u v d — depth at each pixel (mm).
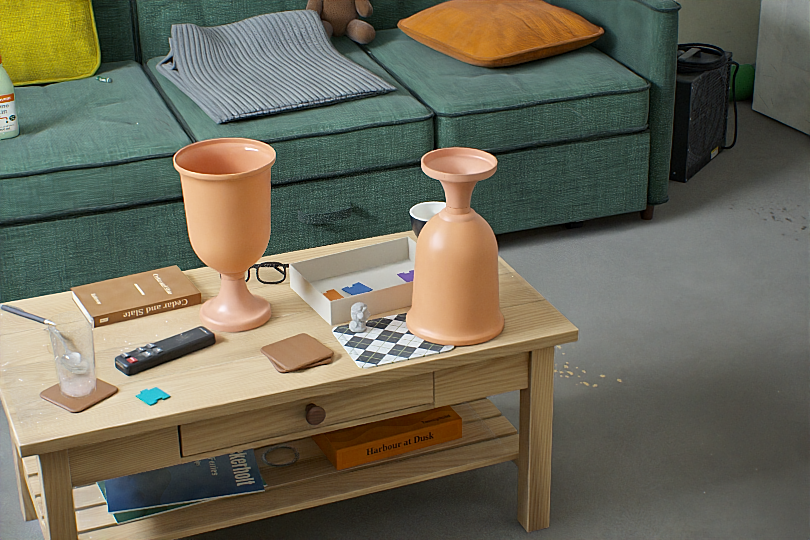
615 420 3192
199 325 2693
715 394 3281
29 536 2854
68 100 3764
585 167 3891
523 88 3795
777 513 2885
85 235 3509
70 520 2469
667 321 3583
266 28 3965
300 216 3661
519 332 2653
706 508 2903
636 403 3252
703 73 4255
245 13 4160
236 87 3731
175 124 3615
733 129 4703
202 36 3891
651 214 4099
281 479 2755
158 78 3951
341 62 3908
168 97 3828
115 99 3752
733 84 4452
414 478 2758
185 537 2844
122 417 2418
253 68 3865
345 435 2805
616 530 2844
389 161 3690
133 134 3530
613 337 3516
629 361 3415
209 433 2508
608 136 3882
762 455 3065
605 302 3675
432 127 3705
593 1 4134
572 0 4254
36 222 3460
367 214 3734
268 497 2705
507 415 3216
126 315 2708
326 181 3662
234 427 2521
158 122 3604
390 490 2973
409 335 2642
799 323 3565
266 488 2733
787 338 3500
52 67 3835
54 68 3838
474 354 2599
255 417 2529
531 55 3895
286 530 2859
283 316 2720
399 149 3683
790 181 4328
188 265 3627
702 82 4277
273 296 2790
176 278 2812
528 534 2837
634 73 3913
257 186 2564
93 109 3697
